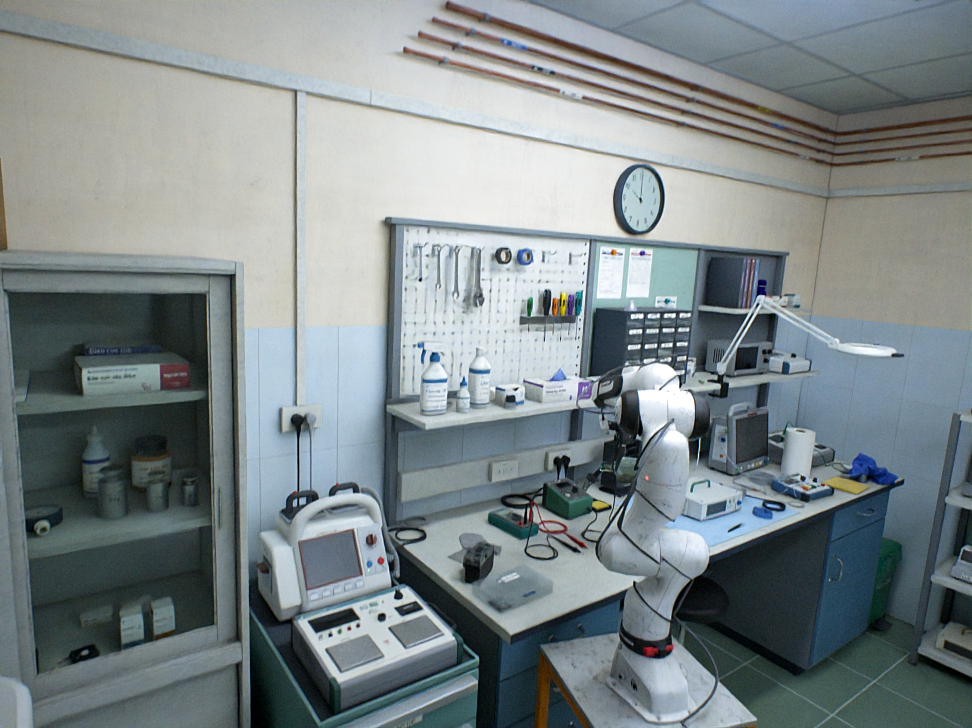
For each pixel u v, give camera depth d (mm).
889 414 3398
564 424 2642
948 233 3134
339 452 2048
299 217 1832
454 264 2146
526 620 1640
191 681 1456
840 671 2937
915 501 3321
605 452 2562
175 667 1397
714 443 2920
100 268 1193
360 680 1376
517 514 2178
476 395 2064
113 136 1547
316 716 1333
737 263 2866
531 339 2407
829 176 3575
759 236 3262
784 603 2900
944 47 2430
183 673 1410
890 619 3408
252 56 1701
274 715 1570
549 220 2411
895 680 2890
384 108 1943
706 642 3114
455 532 2146
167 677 1390
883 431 3427
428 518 2250
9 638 1209
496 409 2079
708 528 2278
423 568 1925
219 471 1414
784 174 3303
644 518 1408
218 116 1677
